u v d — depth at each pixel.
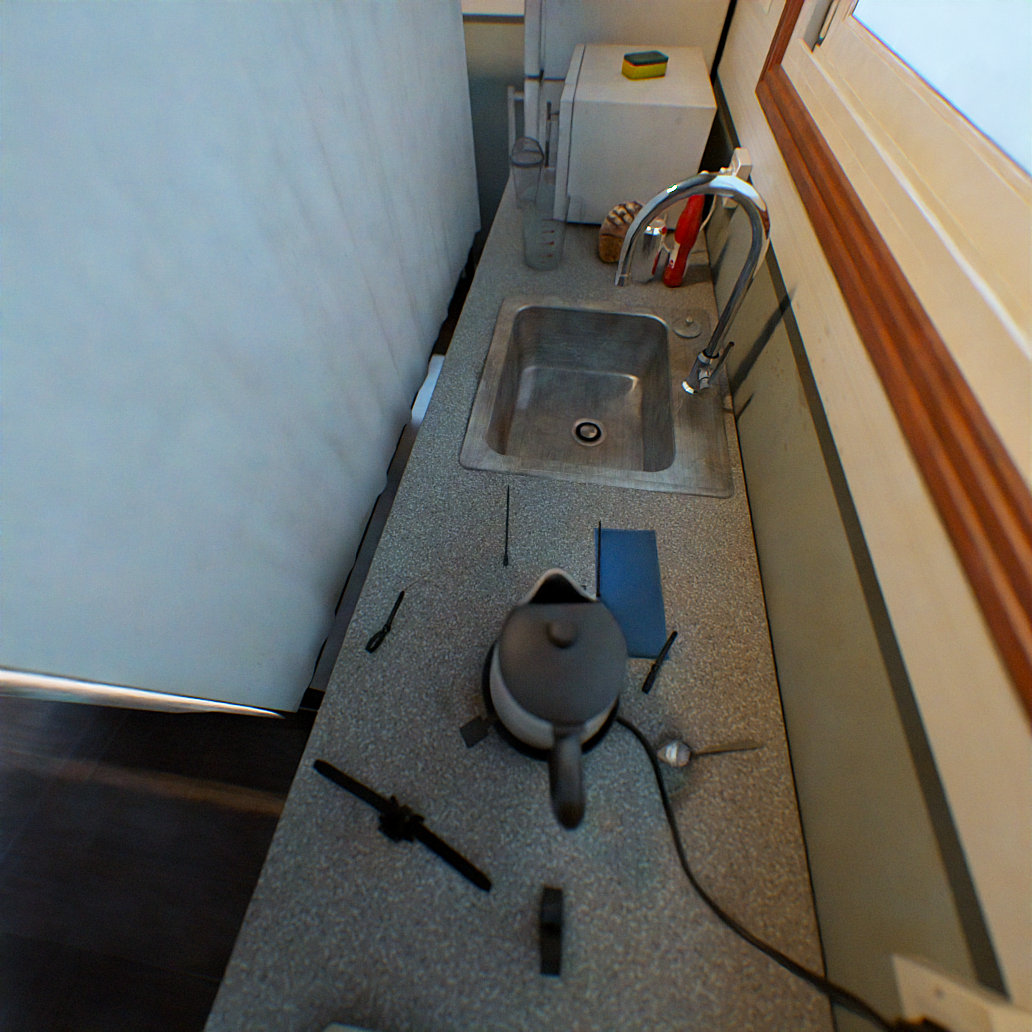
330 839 0.469
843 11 0.706
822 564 0.512
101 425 0.330
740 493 0.708
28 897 1.118
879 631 0.414
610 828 0.473
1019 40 0.407
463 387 0.843
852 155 0.555
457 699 0.544
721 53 1.255
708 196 1.207
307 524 0.613
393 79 0.724
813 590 0.523
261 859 1.157
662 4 1.160
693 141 0.976
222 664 0.477
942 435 0.353
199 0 0.363
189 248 0.389
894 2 0.596
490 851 0.463
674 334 0.923
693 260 1.082
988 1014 0.261
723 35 1.257
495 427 0.853
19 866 1.151
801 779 0.503
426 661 0.568
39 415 0.282
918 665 0.368
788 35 0.783
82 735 1.316
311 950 0.423
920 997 0.303
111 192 0.320
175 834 1.186
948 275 0.388
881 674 0.406
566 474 0.725
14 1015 1.007
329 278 0.605
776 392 0.676
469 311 0.974
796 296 0.651
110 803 1.224
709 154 1.251
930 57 0.517
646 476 0.724
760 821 0.476
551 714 0.339
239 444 0.463
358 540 0.818
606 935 0.428
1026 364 0.312
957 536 0.327
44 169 0.275
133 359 0.343
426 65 0.866
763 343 0.744
